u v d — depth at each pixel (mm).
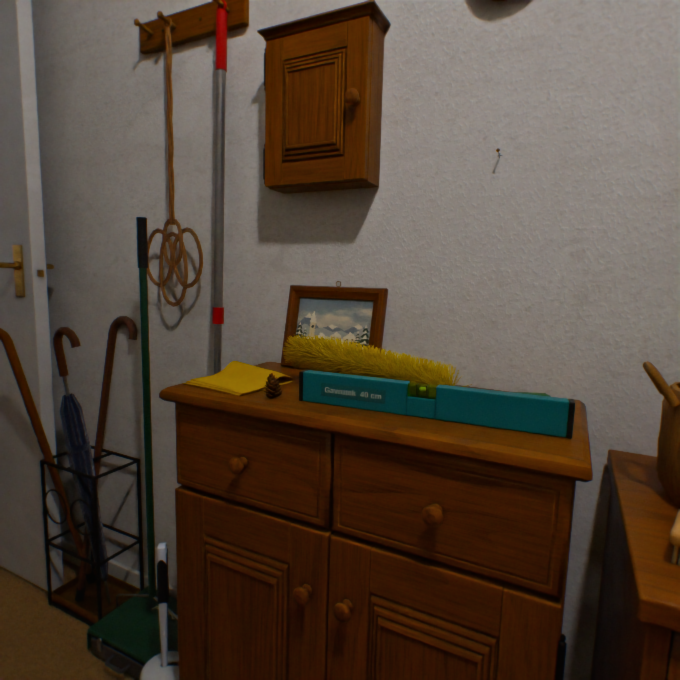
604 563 809
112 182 1335
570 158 809
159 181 1252
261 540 787
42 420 1369
